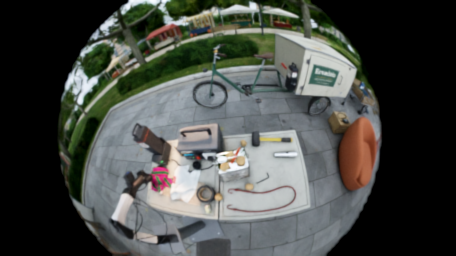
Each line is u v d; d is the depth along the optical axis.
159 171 0.772
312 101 1.320
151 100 2.928
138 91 3.469
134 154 1.941
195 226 0.893
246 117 1.865
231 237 0.962
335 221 0.588
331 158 1.137
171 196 0.665
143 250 0.822
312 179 1.101
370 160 0.427
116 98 4.244
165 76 3.434
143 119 2.502
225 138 0.877
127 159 1.913
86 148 2.597
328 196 0.878
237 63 2.834
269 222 0.977
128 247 0.784
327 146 1.254
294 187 0.571
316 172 1.128
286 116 1.718
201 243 0.953
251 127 1.742
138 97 3.329
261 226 0.973
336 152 1.146
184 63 3.123
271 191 0.601
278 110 1.817
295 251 0.603
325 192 0.930
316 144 1.332
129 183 0.469
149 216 1.219
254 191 0.627
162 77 3.445
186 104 2.376
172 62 3.045
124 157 1.965
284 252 0.657
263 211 0.538
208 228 1.063
